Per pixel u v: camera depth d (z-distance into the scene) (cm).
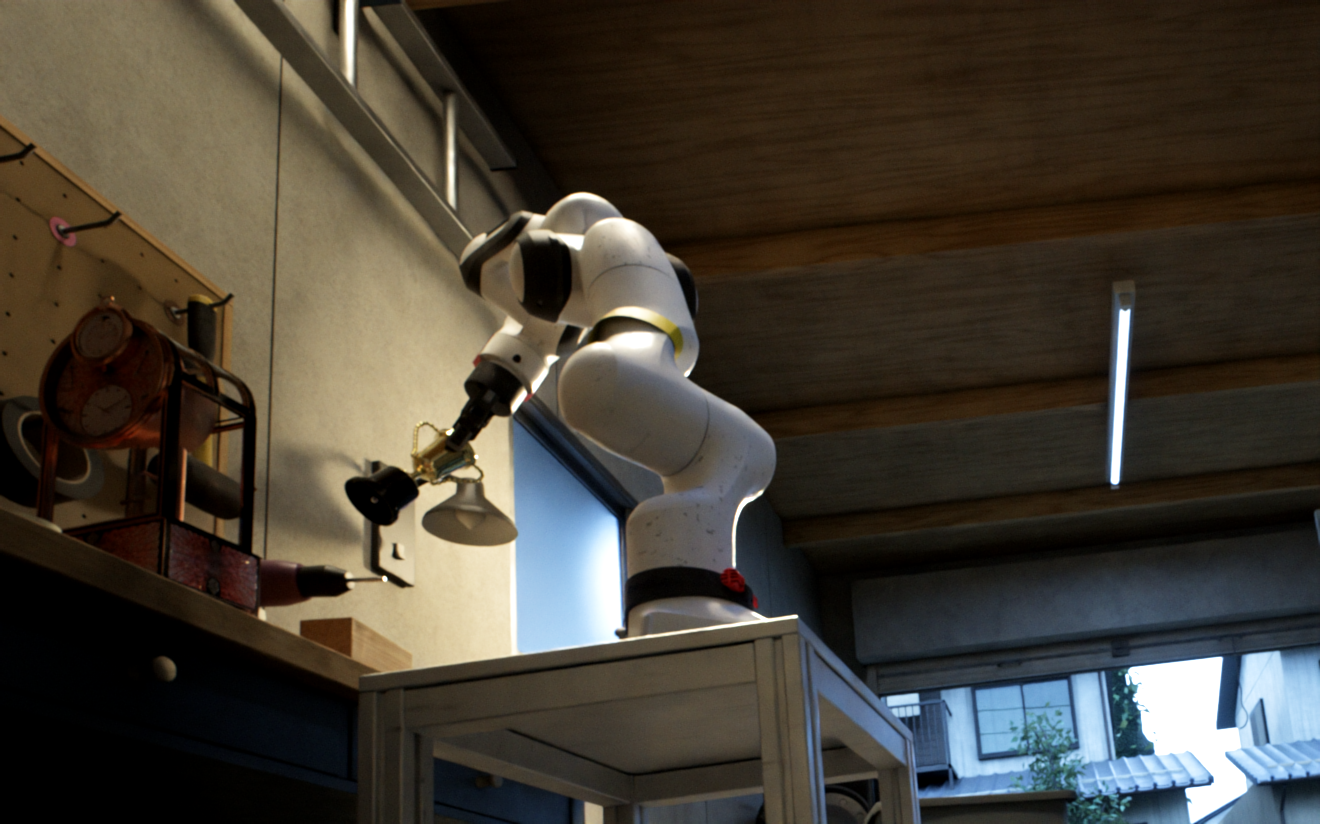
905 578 522.6
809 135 268.8
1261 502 522.6
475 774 132.8
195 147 150.9
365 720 85.8
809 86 254.5
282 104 170.8
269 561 124.2
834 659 95.5
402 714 85.8
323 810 115.1
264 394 158.8
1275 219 304.8
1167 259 333.5
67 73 131.1
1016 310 349.3
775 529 465.0
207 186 152.3
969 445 432.2
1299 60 264.9
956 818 241.3
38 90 126.8
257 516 154.4
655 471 112.6
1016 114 270.5
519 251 121.0
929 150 278.5
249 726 96.5
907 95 260.6
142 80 142.8
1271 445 465.0
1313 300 364.3
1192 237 324.8
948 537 517.2
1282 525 552.2
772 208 291.6
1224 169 298.4
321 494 168.9
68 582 78.0
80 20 134.0
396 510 143.5
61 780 92.6
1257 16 251.0
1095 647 531.8
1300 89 273.9
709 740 114.5
